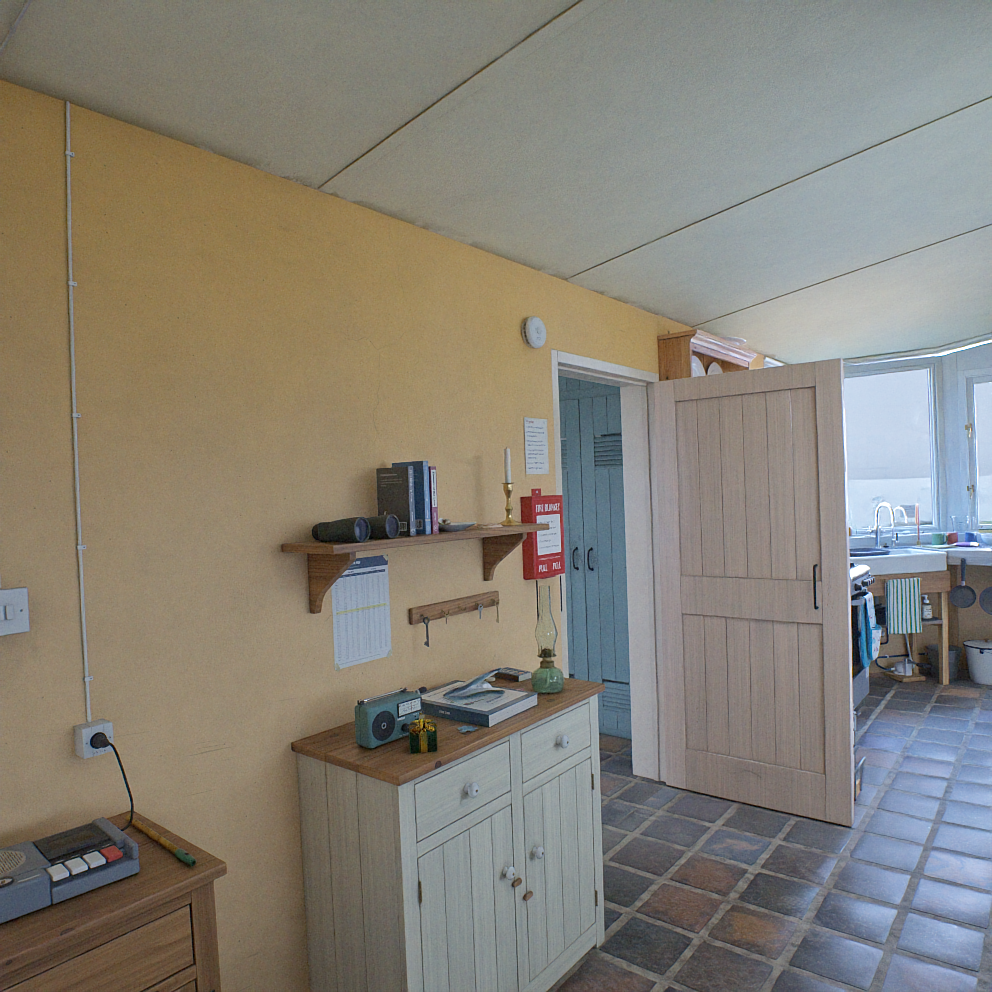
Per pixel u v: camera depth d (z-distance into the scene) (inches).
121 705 59.52
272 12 51.64
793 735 122.95
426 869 65.97
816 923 91.95
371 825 65.94
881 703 182.34
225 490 67.58
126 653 59.99
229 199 68.36
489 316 99.10
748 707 127.76
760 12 59.64
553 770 82.37
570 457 171.35
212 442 66.63
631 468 142.45
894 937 88.06
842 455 116.34
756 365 183.87
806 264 123.82
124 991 45.32
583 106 69.35
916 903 94.86
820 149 84.57
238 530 68.55
